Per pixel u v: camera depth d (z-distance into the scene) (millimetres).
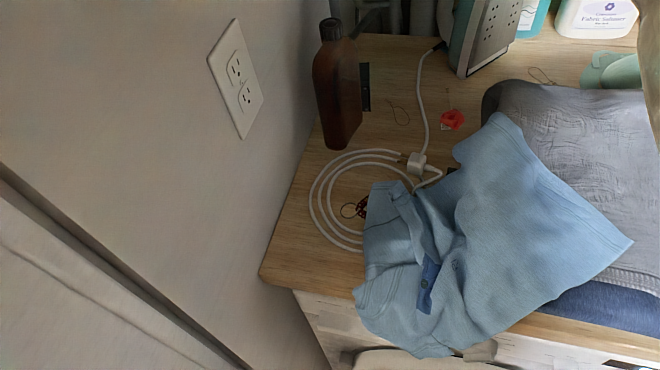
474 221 509
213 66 383
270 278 565
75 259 259
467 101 724
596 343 477
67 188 251
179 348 393
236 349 533
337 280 546
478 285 482
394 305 524
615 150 551
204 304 435
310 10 640
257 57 481
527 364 652
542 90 617
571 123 558
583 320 469
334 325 641
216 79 394
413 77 777
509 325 480
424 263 516
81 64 249
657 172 523
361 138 696
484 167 528
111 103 276
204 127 391
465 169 613
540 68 757
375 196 601
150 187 326
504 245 468
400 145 678
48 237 239
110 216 289
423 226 548
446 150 662
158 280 352
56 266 246
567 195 524
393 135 693
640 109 550
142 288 362
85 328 285
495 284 475
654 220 494
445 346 550
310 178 655
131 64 289
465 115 704
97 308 293
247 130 470
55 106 236
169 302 382
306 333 888
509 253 467
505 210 481
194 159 381
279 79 555
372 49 841
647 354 467
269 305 634
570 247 478
